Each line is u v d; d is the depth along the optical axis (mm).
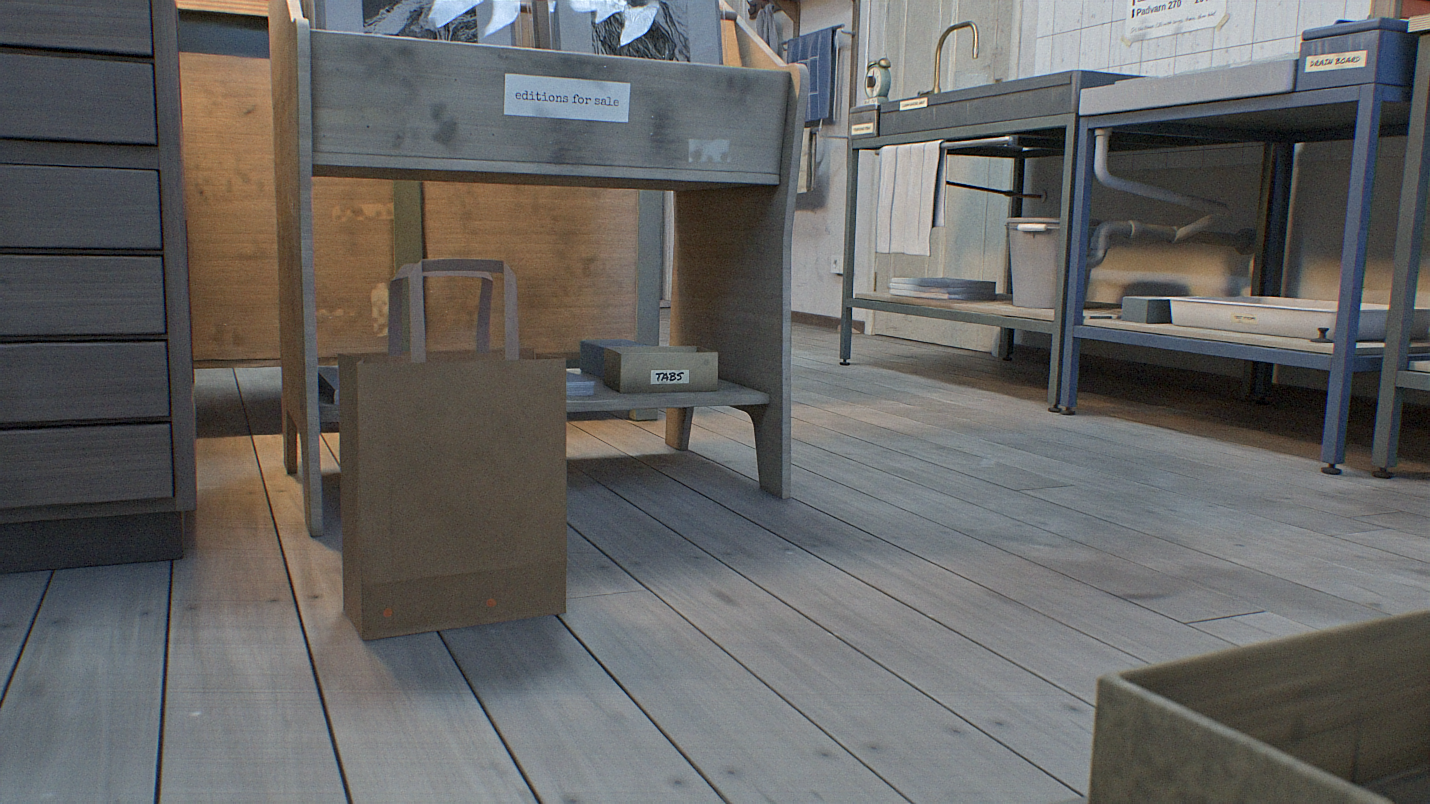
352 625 1339
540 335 2699
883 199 3727
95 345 1454
